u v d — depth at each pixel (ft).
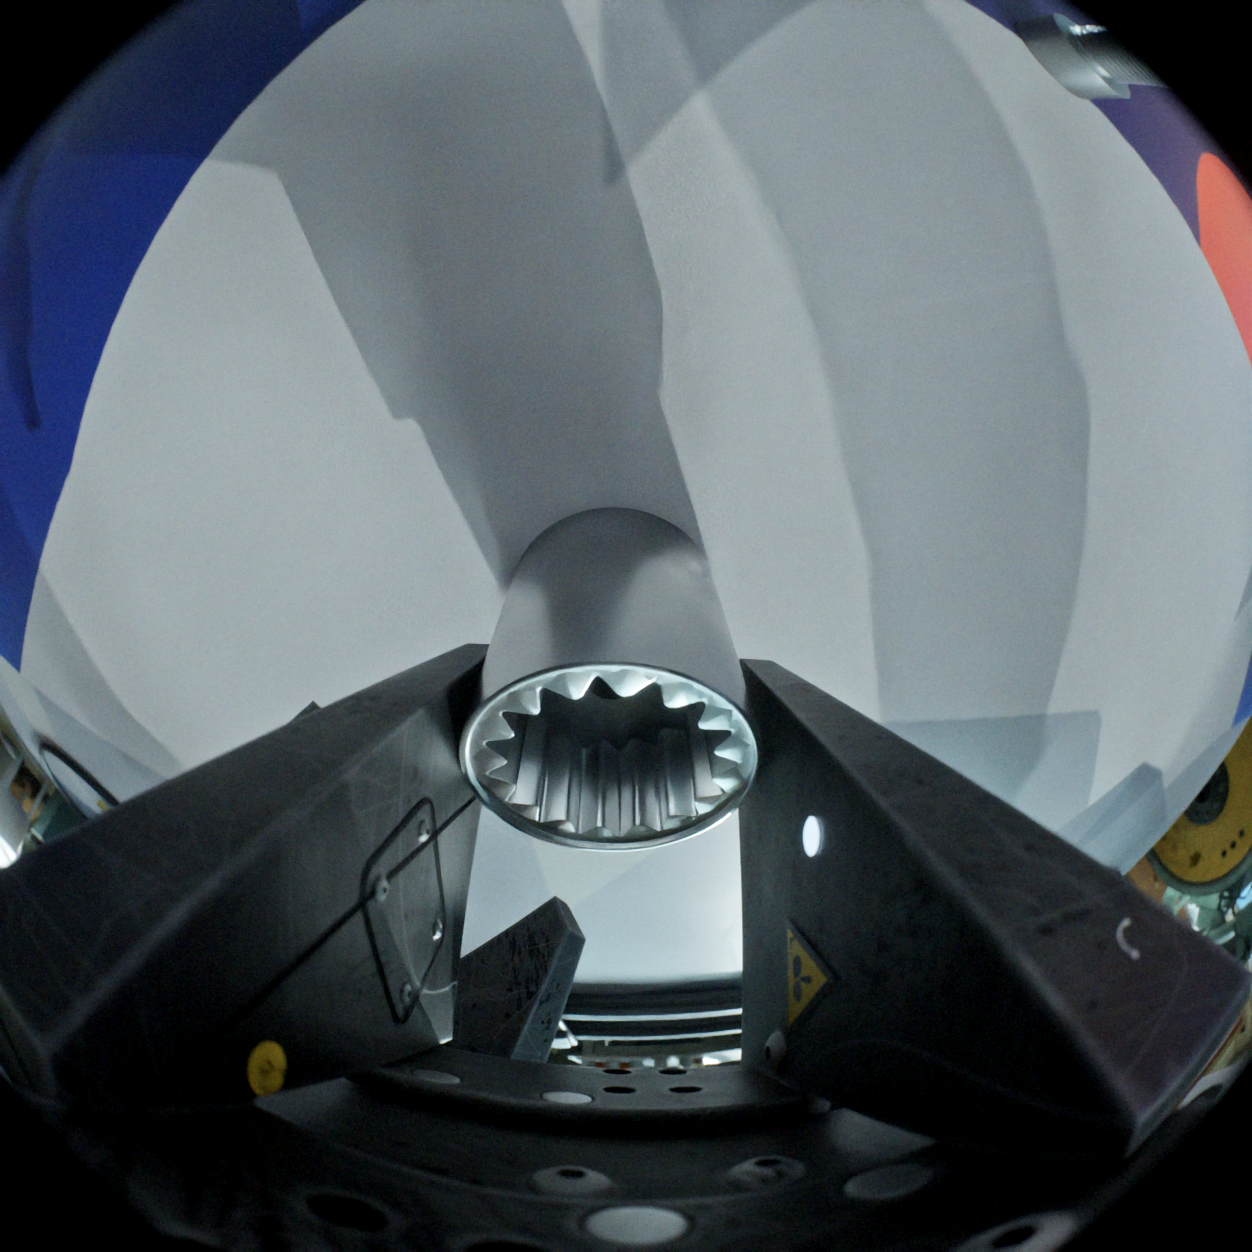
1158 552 0.326
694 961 0.873
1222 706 0.542
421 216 0.212
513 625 0.246
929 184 0.184
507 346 0.266
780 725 0.220
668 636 0.217
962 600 0.369
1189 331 0.170
